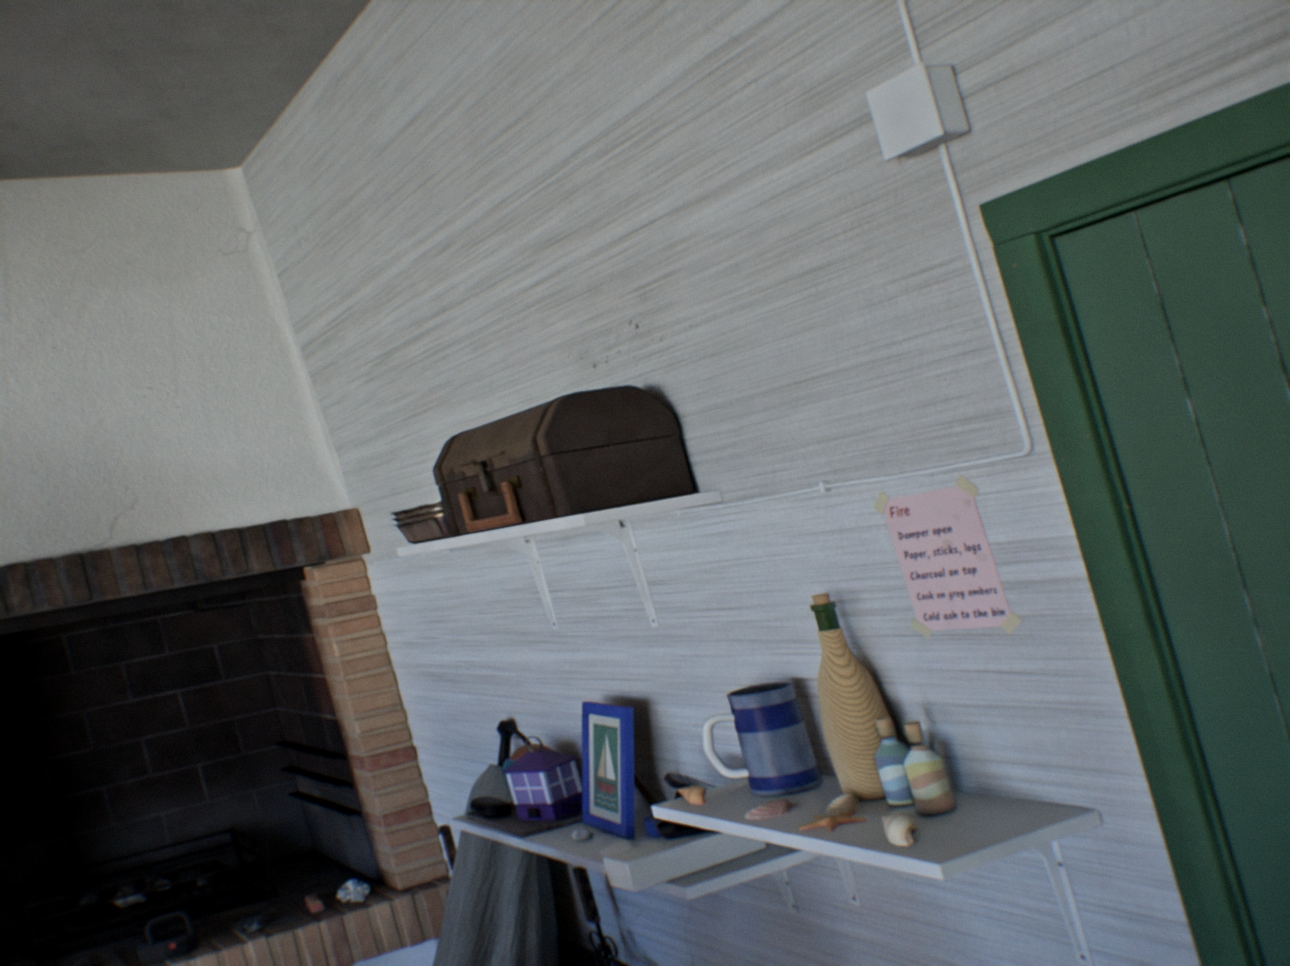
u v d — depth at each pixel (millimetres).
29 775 3451
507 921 2505
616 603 2204
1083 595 1365
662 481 1884
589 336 2088
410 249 2591
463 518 2116
